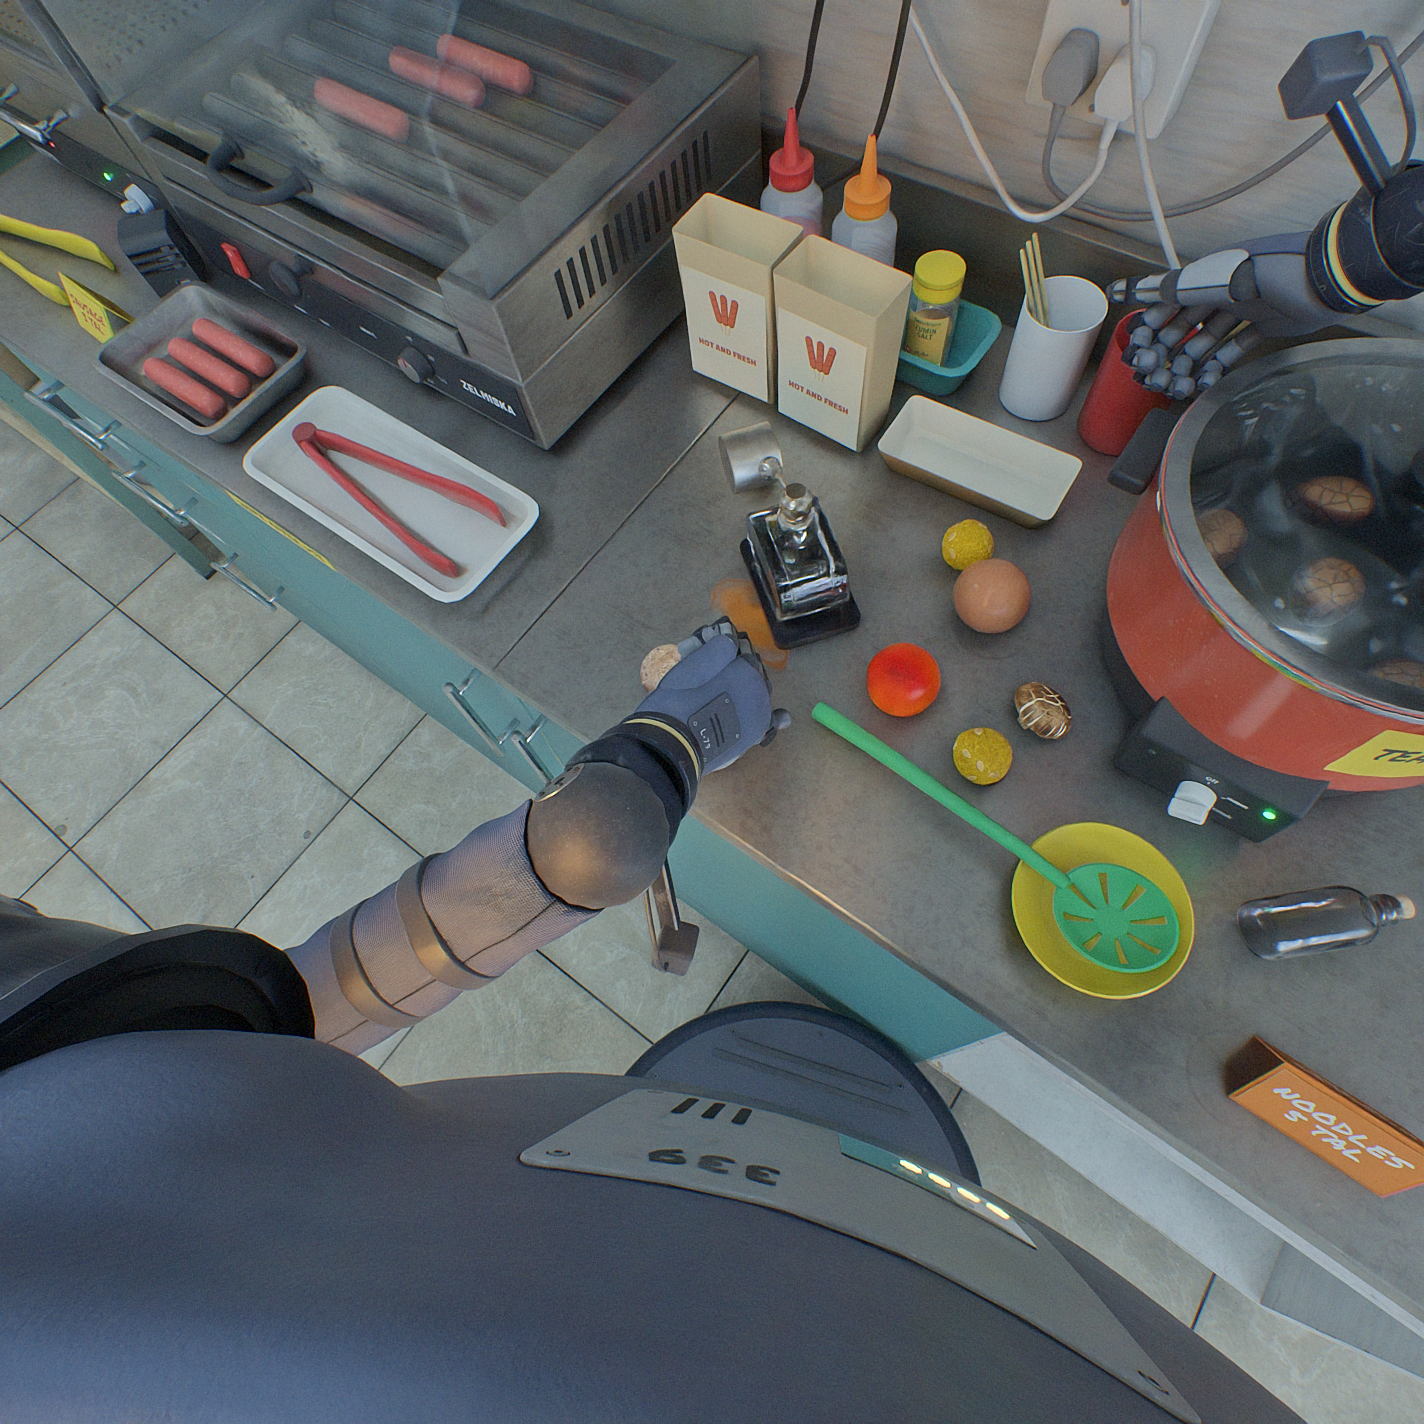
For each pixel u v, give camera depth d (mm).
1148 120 623
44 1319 90
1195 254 705
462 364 759
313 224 748
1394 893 579
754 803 649
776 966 1301
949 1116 1078
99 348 891
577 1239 119
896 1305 121
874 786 646
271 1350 86
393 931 416
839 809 640
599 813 396
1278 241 490
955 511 746
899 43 582
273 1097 152
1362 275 446
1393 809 602
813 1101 1097
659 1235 125
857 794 644
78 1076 138
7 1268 101
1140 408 701
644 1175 154
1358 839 596
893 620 705
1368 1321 917
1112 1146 1177
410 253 738
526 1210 130
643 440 814
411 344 793
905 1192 191
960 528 691
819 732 669
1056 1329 140
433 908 410
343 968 419
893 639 697
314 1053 172
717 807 650
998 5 656
